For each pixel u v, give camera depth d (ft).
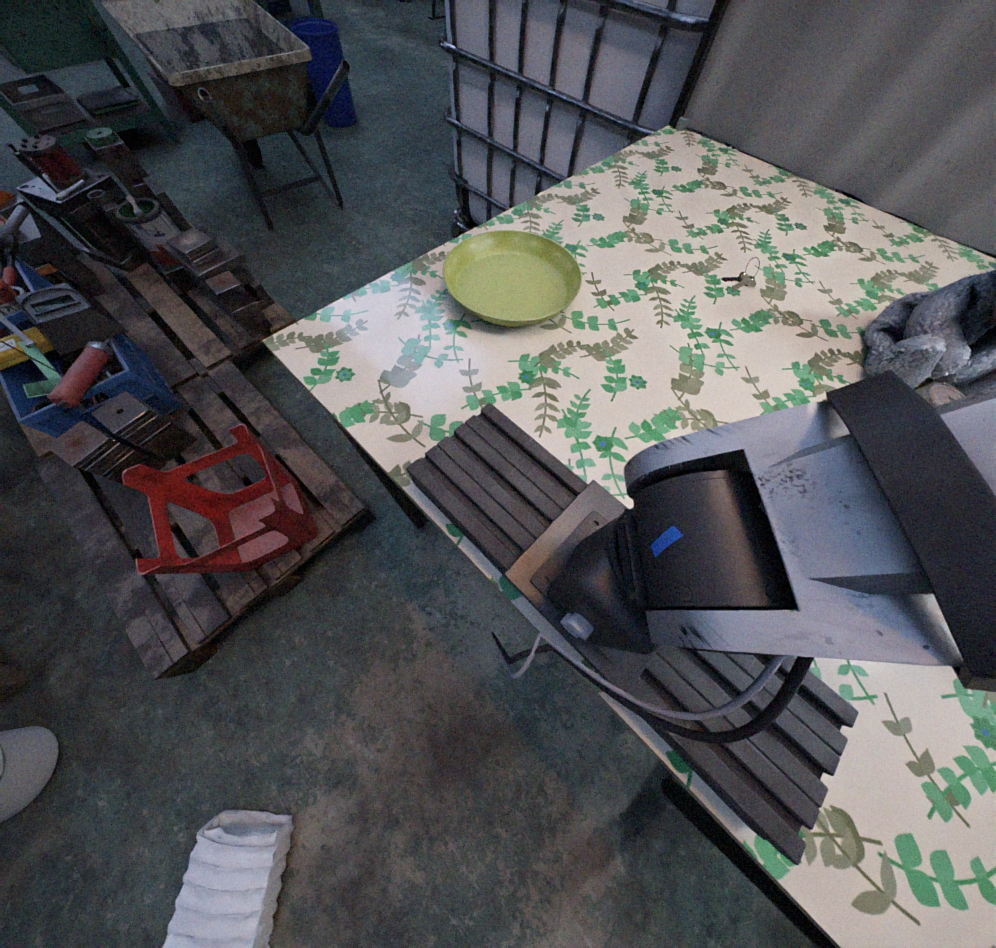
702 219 1.866
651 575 0.464
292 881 2.706
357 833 2.843
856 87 1.803
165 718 3.123
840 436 0.361
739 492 0.416
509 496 0.958
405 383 1.283
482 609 3.645
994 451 0.254
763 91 2.034
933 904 0.730
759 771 0.711
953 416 0.275
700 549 0.406
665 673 0.782
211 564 2.733
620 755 3.147
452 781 3.015
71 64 6.182
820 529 0.333
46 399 3.344
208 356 4.433
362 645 3.449
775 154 2.151
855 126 1.872
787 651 0.326
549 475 1.018
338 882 2.714
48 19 5.776
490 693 3.316
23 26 5.667
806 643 0.320
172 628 3.055
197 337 4.568
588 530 0.890
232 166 7.293
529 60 3.728
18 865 2.680
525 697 3.314
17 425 4.368
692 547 0.413
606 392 1.306
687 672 0.785
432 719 3.205
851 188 2.043
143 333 4.558
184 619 3.090
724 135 2.280
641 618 0.547
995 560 0.239
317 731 3.129
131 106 7.091
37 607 3.473
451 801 2.956
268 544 3.386
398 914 2.653
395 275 1.552
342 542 3.893
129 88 7.473
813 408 0.383
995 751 0.855
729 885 2.802
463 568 3.824
